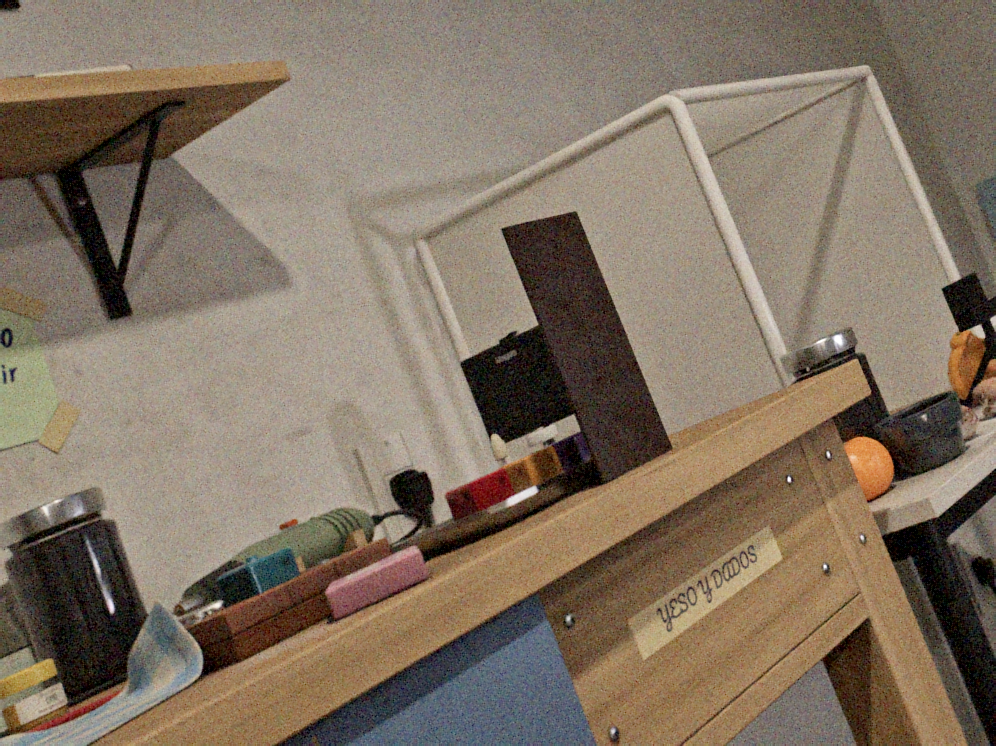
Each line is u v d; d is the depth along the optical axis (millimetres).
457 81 1777
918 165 2757
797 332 1875
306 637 708
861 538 1064
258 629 745
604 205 1470
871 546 1073
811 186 1849
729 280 1414
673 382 1452
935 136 2861
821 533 1028
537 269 929
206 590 1010
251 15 1549
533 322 1520
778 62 2466
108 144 1256
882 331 1823
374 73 1665
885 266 1814
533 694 736
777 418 991
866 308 1830
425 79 1731
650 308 1456
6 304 1204
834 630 995
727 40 2355
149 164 1251
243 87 1272
